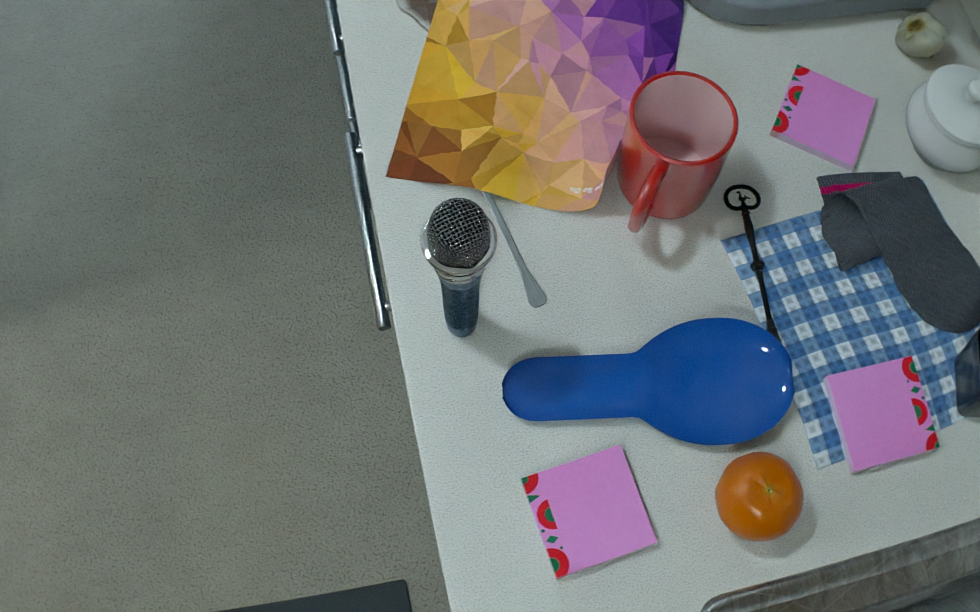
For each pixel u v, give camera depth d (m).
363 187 0.955
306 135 1.894
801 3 0.864
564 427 0.760
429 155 0.838
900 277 0.798
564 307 0.795
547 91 0.866
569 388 0.763
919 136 0.810
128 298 1.773
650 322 0.791
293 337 1.748
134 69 1.953
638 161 0.761
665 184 0.763
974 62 0.887
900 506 0.736
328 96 1.926
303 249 1.809
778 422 0.761
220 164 1.872
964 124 0.777
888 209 0.805
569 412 0.756
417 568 1.606
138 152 1.883
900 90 0.873
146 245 1.811
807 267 0.807
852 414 0.752
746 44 0.888
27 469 1.656
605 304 0.796
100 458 1.666
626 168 0.788
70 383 1.714
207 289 1.780
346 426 1.692
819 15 0.883
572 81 0.870
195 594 1.585
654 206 0.801
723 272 0.806
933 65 0.884
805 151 0.847
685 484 0.744
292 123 1.904
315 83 1.937
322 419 1.696
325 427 1.691
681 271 0.806
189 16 1.999
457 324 0.754
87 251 1.807
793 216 0.825
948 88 0.788
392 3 0.901
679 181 0.755
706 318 0.765
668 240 0.816
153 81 1.942
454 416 0.763
